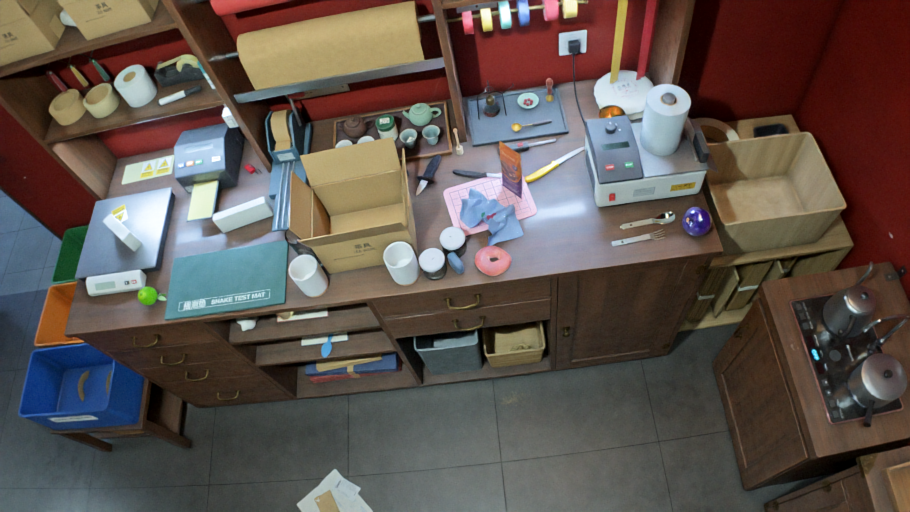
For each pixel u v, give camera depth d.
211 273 1.716
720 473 2.067
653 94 1.472
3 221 3.249
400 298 1.655
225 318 1.659
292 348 2.032
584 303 1.795
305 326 1.836
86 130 1.643
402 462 2.255
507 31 1.733
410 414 2.349
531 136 1.809
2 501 2.350
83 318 1.711
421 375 2.319
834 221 1.862
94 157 1.907
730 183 1.986
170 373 2.040
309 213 1.590
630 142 1.558
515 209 1.693
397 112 1.943
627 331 2.022
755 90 2.003
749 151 1.856
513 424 2.274
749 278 2.075
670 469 2.103
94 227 1.833
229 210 1.751
